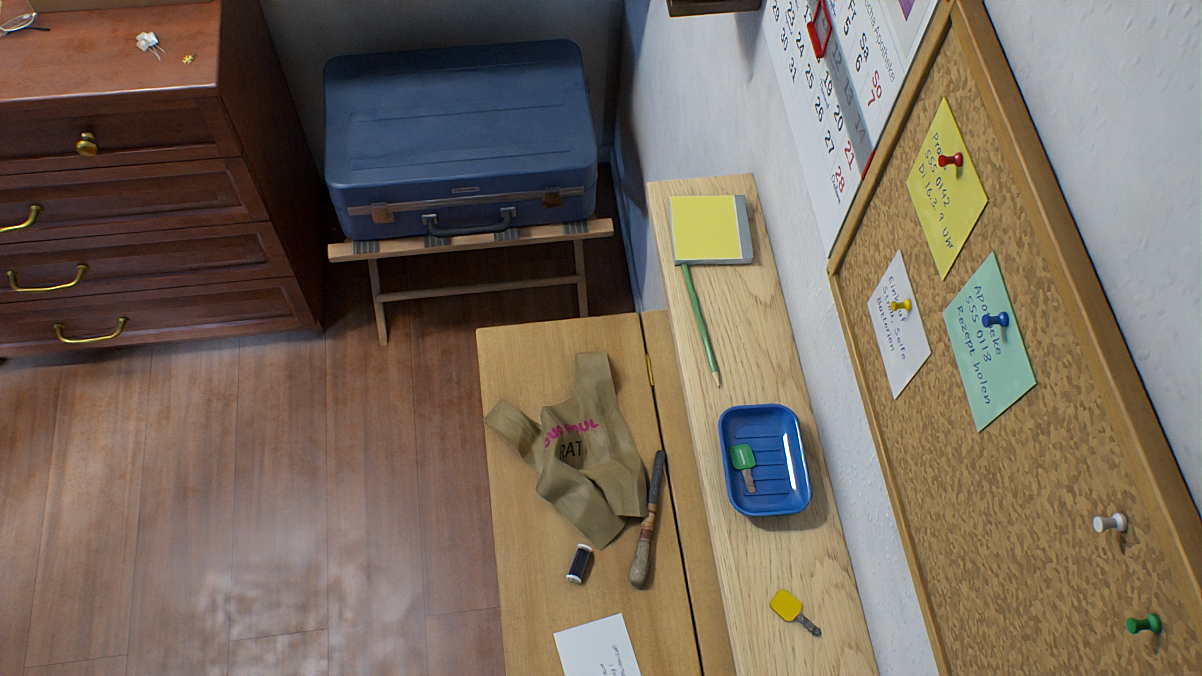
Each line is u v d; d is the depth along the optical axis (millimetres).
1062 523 586
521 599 1604
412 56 1992
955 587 742
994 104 604
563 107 1943
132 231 1880
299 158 2253
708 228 1178
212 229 1905
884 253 810
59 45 1597
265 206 1870
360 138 1896
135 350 2302
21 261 1924
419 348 2322
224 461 2184
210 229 1904
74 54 1590
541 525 1661
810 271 1046
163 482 2159
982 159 635
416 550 2105
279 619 2033
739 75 1250
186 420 2226
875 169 797
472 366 2305
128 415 2228
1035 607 628
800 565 1009
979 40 622
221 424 2224
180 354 2300
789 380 1103
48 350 2208
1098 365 525
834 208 928
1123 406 510
